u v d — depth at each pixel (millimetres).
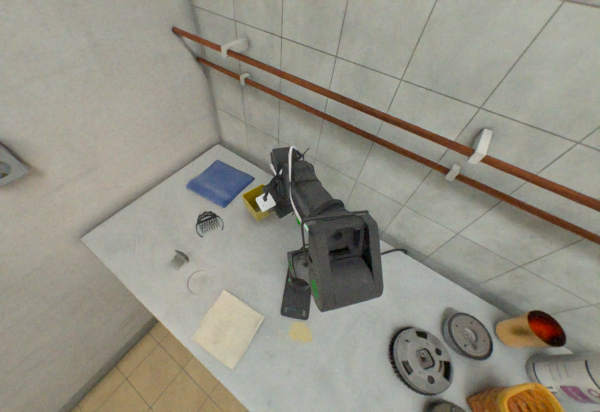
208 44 603
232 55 579
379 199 709
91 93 574
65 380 1013
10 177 493
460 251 656
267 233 763
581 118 361
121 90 623
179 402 1192
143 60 629
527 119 398
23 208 581
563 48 328
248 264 699
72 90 542
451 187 552
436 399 538
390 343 599
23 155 531
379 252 304
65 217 672
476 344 573
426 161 521
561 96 358
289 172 429
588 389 466
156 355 1301
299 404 519
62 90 528
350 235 332
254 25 583
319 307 320
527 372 576
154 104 714
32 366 839
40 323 778
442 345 565
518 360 593
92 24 513
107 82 589
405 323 629
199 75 788
